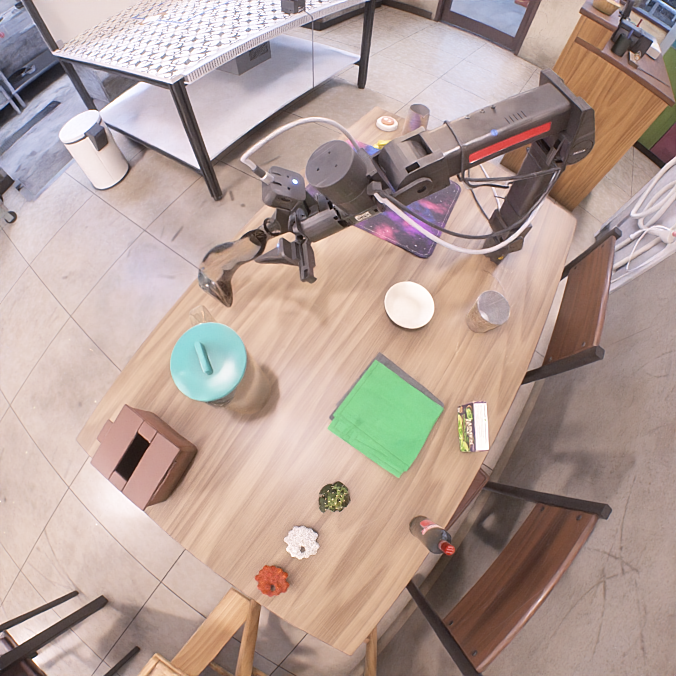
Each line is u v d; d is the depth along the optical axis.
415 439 0.568
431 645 0.747
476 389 0.609
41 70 1.914
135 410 0.496
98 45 1.043
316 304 0.651
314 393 0.597
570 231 0.749
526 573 0.446
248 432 0.571
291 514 0.530
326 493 0.540
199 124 1.486
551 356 0.655
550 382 1.209
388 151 0.357
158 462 0.462
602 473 0.650
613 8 0.773
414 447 0.563
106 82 1.627
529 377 0.702
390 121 0.814
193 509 0.523
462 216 0.737
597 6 0.810
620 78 0.923
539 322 0.659
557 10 1.778
